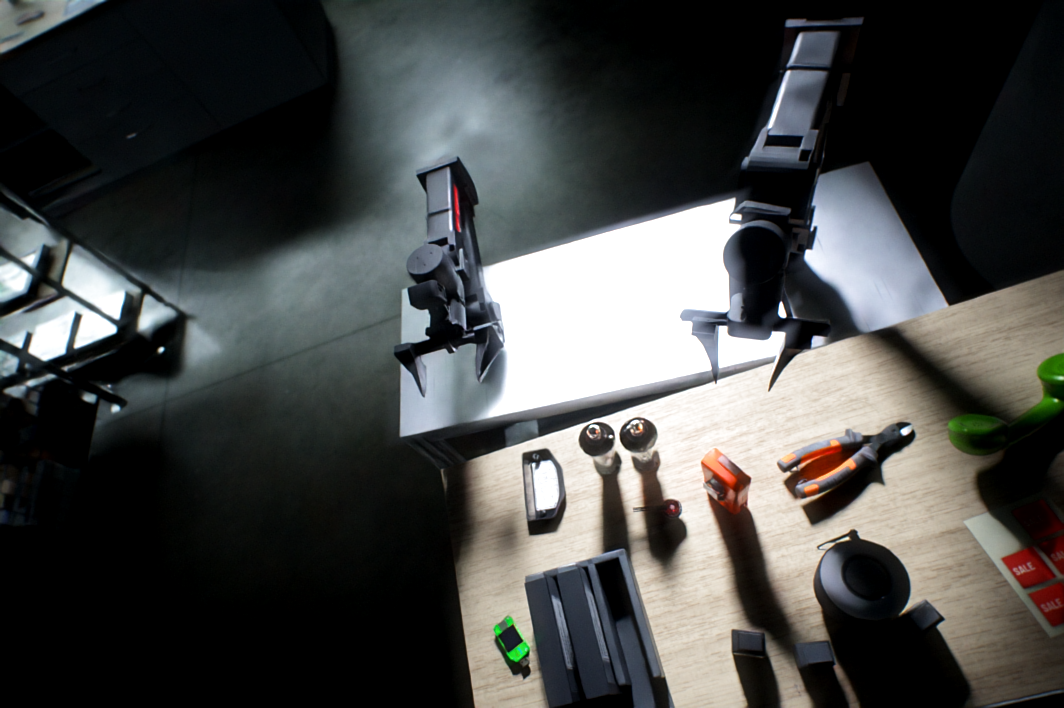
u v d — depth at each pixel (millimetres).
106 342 2778
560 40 3059
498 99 2988
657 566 851
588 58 2925
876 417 856
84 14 2816
